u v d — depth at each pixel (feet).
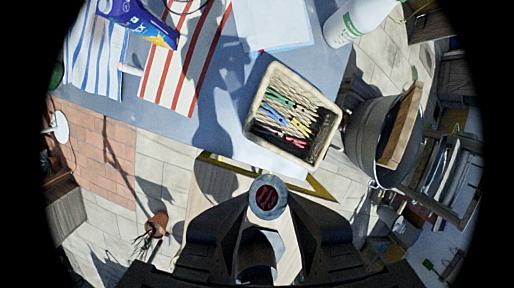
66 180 2.894
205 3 0.722
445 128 4.866
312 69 0.990
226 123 1.007
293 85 0.931
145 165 3.476
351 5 0.578
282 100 0.960
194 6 0.724
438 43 3.813
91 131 2.837
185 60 0.826
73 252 3.794
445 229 4.010
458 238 3.297
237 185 1.060
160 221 3.515
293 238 1.343
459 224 1.187
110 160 3.201
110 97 0.769
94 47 0.628
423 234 5.017
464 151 1.320
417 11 2.887
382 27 3.360
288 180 4.385
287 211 1.219
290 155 0.923
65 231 2.499
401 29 3.441
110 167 3.262
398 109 1.534
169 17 0.712
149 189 3.694
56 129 2.307
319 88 1.043
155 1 0.656
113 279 4.627
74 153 2.833
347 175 4.784
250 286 0.165
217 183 1.028
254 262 1.022
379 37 3.455
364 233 6.240
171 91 0.866
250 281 1.000
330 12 0.869
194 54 0.825
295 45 0.913
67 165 2.847
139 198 3.711
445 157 2.402
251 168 4.050
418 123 1.880
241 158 1.105
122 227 3.891
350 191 5.057
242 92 0.963
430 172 1.671
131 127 3.106
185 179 3.811
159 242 3.959
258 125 0.984
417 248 5.082
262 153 1.123
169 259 4.620
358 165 2.332
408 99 1.175
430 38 2.760
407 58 3.820
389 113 1.995
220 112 0.977
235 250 0.307
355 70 3.687
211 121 0.984
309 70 0.989
